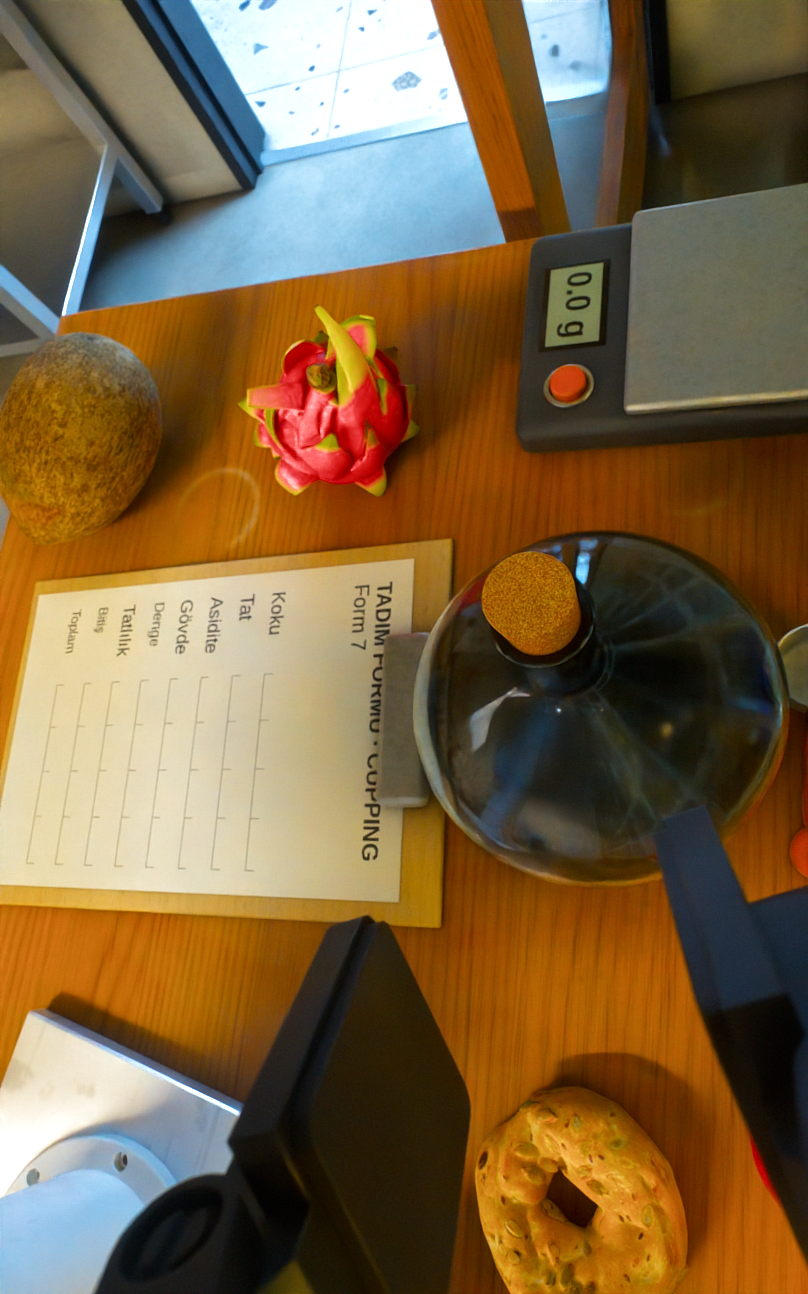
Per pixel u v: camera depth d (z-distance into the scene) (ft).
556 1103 1.264
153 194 6.517
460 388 1.791
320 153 6.397
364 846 1.548
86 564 1.999
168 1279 0.221
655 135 5.422
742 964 0.230
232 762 1.692
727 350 1.455
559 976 1.386
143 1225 0.247
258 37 7.065
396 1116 0.307
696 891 0.273
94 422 1.750
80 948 1.700
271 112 6.731
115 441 1.781
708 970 0.240
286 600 1.762
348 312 1.957
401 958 0.368
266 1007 1.536
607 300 1.600
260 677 1.728
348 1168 0.264
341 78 6.574
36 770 1.850
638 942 1.361
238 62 7.056
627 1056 1.319
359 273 1.981
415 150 6.086
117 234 6.924
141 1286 0.222
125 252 6.824
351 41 6.661
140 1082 1.521
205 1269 0.218
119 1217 1.362
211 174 6.476
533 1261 1.205
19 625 2.013
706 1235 1.219
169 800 1.715
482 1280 1.296
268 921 1.583
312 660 1.699
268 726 1.688
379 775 1.541
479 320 1.826
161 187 6.657
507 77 2.336
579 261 1.651
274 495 1.872
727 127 5.258
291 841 1.599
